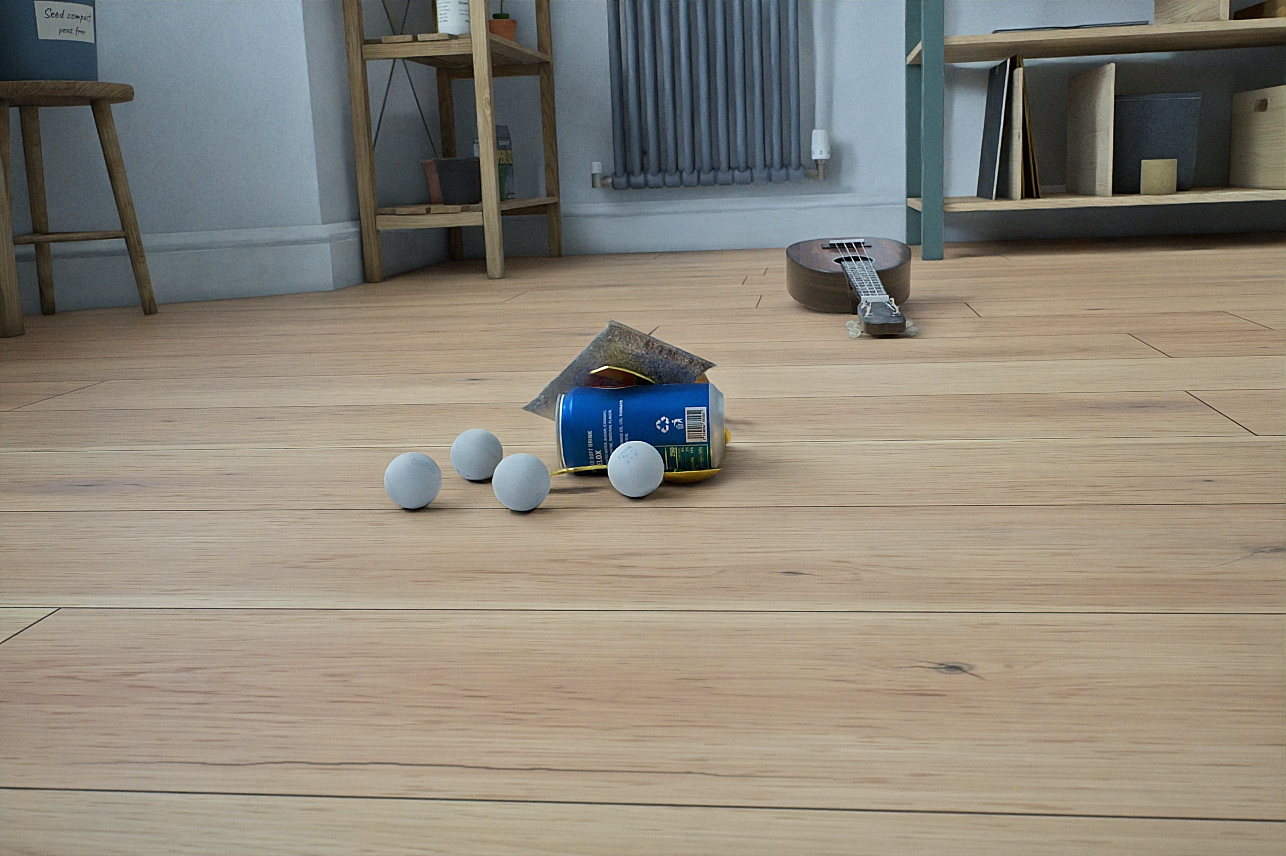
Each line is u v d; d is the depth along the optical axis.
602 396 0.914
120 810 0.456
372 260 2.800
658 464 0.852
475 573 0.713
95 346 1.853
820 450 0.982
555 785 0.461
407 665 0.581
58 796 0.469
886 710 0.512
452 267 3.194
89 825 0.446
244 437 1.129
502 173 3.095
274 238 2.577
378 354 1.637
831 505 0.823
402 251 3.083
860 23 3.283
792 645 0.586
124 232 2.252
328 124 2.677
